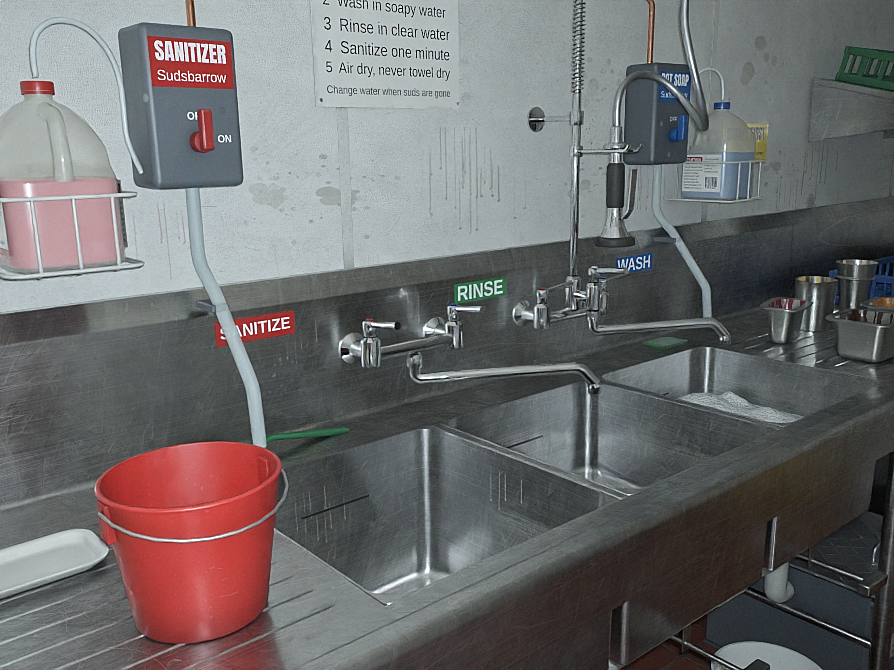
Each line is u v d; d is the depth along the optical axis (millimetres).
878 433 1605
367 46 1573
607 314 1955
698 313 2346
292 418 1529
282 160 1501
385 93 1617
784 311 2119
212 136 1271
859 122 2557
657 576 1178
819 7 2613
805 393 1980
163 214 1377
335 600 995
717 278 2380
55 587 1039
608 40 2012
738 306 2478
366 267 1622
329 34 1516
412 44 1641
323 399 1566
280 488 1397
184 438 1397
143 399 1340
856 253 2925
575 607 1064
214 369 1412
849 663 2096
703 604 1480
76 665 884
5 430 1216
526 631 1007
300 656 887
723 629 2366
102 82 1284
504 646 984
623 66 2063
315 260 1580
